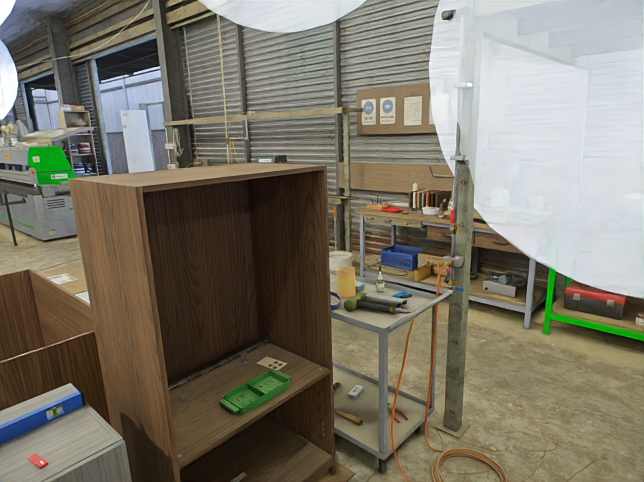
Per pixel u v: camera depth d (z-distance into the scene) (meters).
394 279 4.395
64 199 7.309
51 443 1.284
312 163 5.882
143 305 1.318
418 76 4.586
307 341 2.044
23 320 3.135
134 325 1.398
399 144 4.932
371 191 5.298
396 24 4.650
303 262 1.952
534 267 3.451
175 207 1.841
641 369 2.950
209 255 2.002
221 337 2.121
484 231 3.663
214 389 1.852
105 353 1.645
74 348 2.006
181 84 7.398
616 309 3.245
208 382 1.906
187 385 1.889
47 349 1.922
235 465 2.049
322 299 1.917
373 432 2.235
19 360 1.846
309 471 1.998
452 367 2.319
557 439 2.319
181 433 1.583
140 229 1.226
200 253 1.965
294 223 1.940
